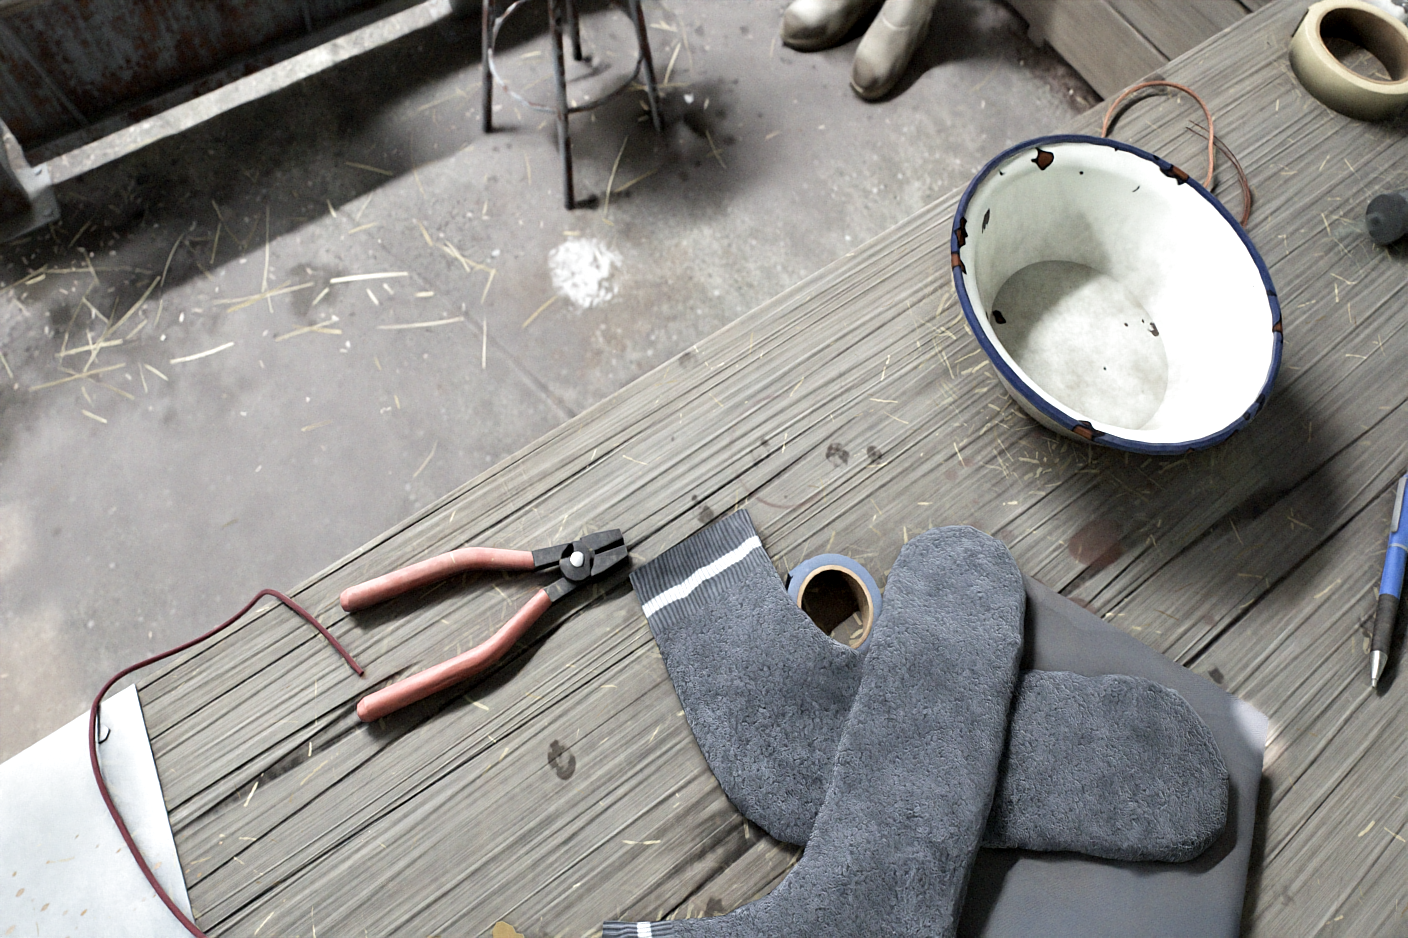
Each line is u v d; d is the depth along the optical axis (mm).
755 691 455
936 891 404
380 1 1882
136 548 1415
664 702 465
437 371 1586
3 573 1387
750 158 1848
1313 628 498
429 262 1693
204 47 1747
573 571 482
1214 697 468
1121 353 571
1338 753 467
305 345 1599
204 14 1708
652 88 1786
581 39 1989
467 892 421
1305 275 614
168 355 1578
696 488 520
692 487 520
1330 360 582
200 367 1569
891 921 404
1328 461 547
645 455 528
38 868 415
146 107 1728
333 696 458
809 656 453
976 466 535
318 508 1460
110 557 1407
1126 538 518
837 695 451
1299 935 427
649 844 434
